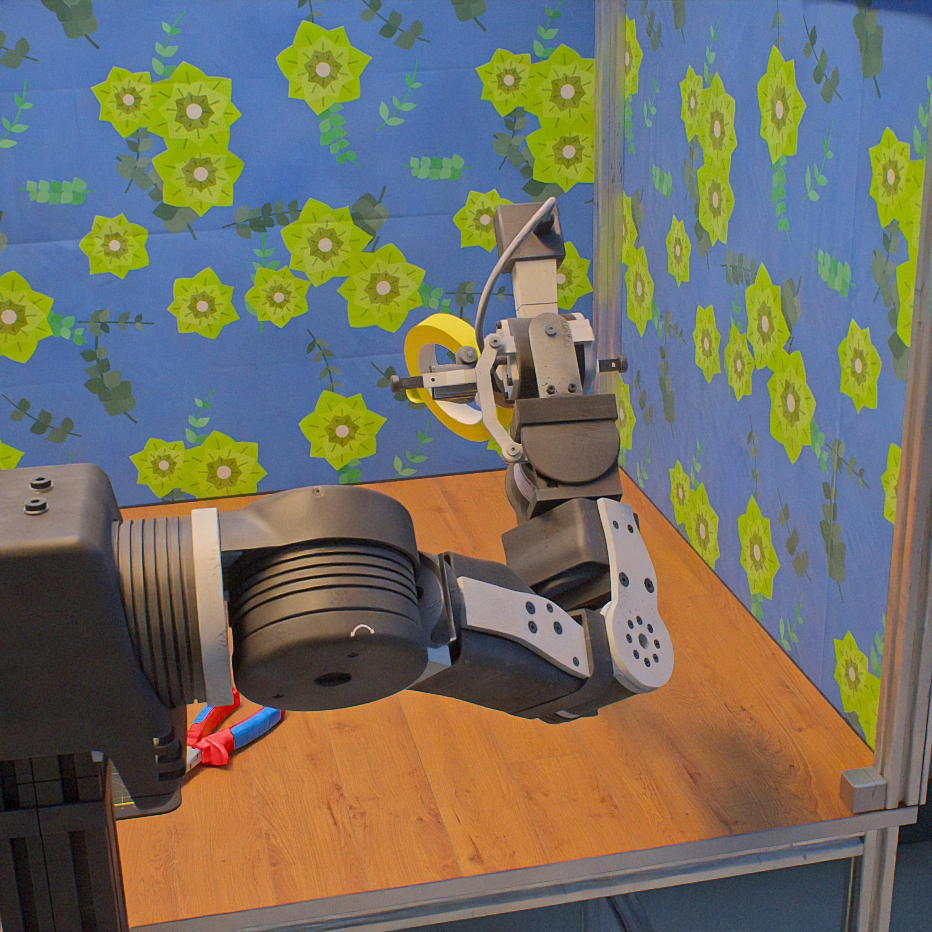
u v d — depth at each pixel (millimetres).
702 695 1454
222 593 752
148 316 1839
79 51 1718
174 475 1916
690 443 1737
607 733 1394
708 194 1607
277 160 1808
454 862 1216
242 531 774
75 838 811
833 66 1295
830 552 1398
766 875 2482
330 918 1197
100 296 1819
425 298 1907
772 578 1539
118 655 741
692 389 1713
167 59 1741
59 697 744
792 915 2385
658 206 1764
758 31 1440
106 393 1861
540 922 2383
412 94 1816
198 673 761
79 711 748
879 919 1323
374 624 755
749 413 1556
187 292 1840
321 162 1820
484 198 1879
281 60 1769
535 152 1873
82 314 1821
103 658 740
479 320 1013
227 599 832
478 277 1913
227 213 1817
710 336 1642
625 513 971
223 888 1190
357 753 1371
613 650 911
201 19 1734
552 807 1285
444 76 1816
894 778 1259
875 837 1290
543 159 1878
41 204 1767
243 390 1897
